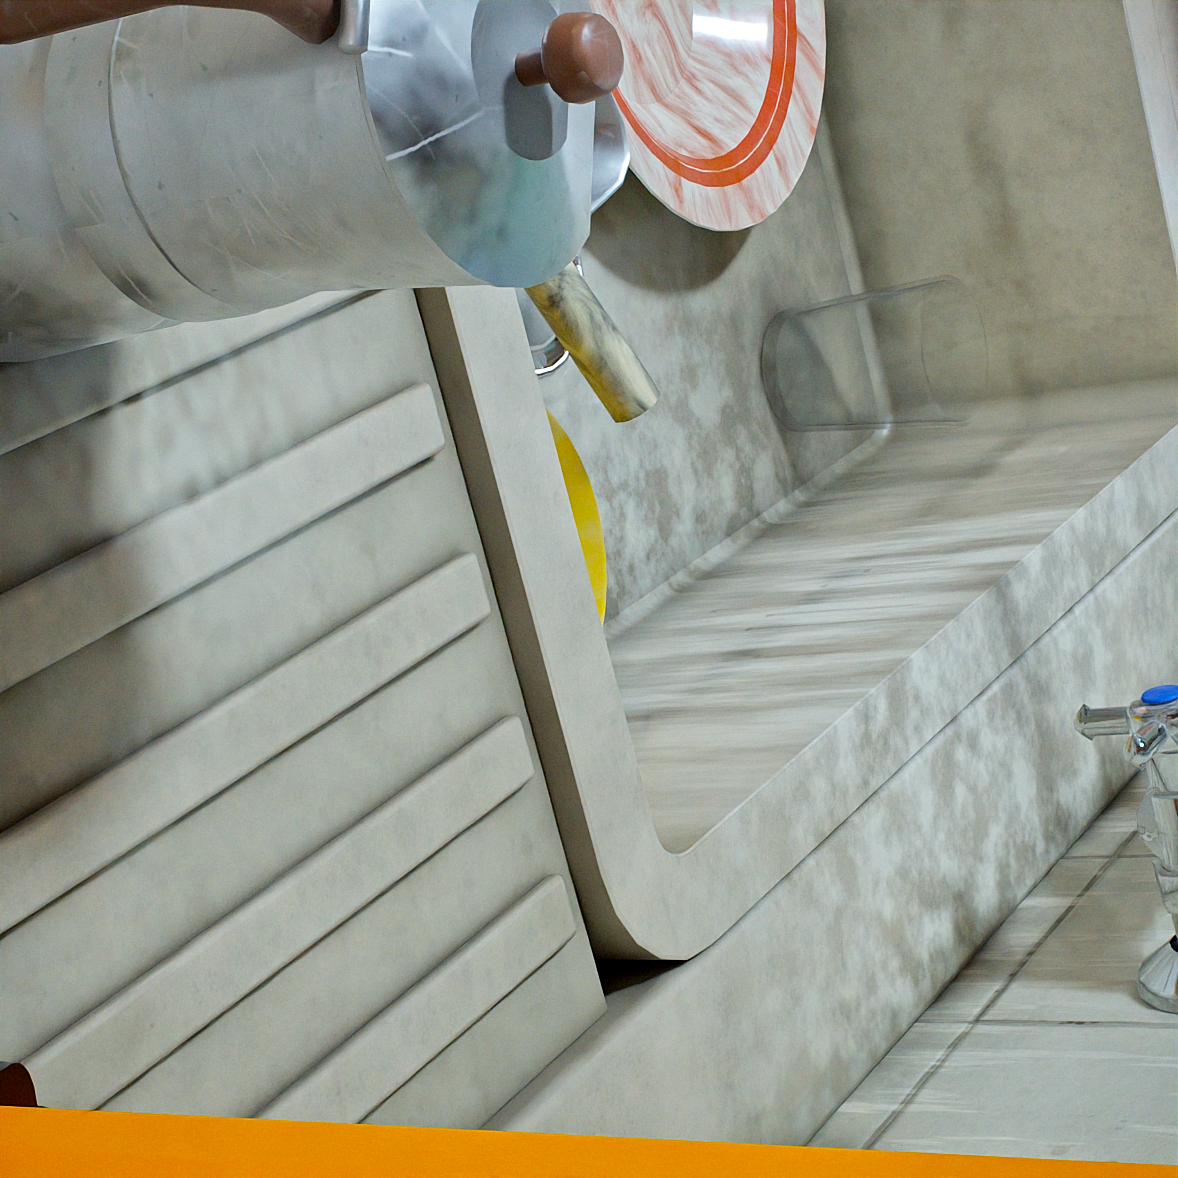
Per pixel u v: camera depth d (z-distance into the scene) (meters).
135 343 0.743
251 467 0.784
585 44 0.594
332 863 0.796
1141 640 1.277
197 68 0.609
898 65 1.382
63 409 0.719
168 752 0.742
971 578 1.170
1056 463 1.319
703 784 1.004
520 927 0.869
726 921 0.959
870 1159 0.091
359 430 0.820
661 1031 0.921
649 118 1.253
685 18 1.304
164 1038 0.733
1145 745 0.994
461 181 0.595
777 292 1.368
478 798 0.856
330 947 0.802
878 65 1.387
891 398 1.447
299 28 0.576
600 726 0.903
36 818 0.702
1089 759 1.220
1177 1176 0.091
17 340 0.679
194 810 0.758
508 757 0.870
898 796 1.070
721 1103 0.948
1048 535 1.204
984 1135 0.975
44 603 0.708
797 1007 0.995
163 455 0.758
